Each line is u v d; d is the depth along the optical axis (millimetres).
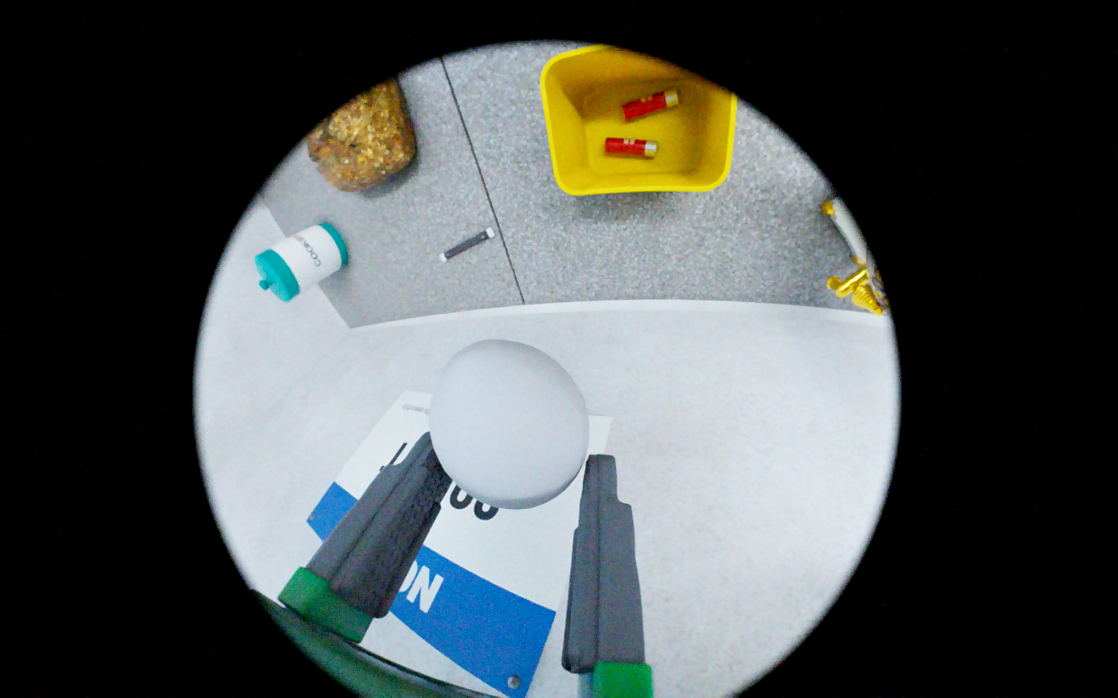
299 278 339
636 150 179
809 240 178
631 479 168
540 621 119
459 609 131
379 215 331
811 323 219
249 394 424
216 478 332
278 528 208
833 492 115
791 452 143
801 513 117
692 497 148
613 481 85
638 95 151
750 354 215
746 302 254
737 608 98
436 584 145
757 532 120
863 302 122
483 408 68
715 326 256
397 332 505
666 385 218
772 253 205
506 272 348
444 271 382
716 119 120
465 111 198
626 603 50
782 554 107
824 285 198
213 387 350
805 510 117
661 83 137
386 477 80
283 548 188
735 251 221
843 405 149
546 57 144
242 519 231
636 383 229
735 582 107
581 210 252
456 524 174
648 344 263
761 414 171
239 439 405
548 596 128
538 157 221
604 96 159
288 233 419
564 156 166
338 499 217
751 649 82
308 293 524
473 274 369
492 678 101
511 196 263
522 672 101
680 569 122
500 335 359
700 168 167
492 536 162
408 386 332
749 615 94
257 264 294
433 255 364
